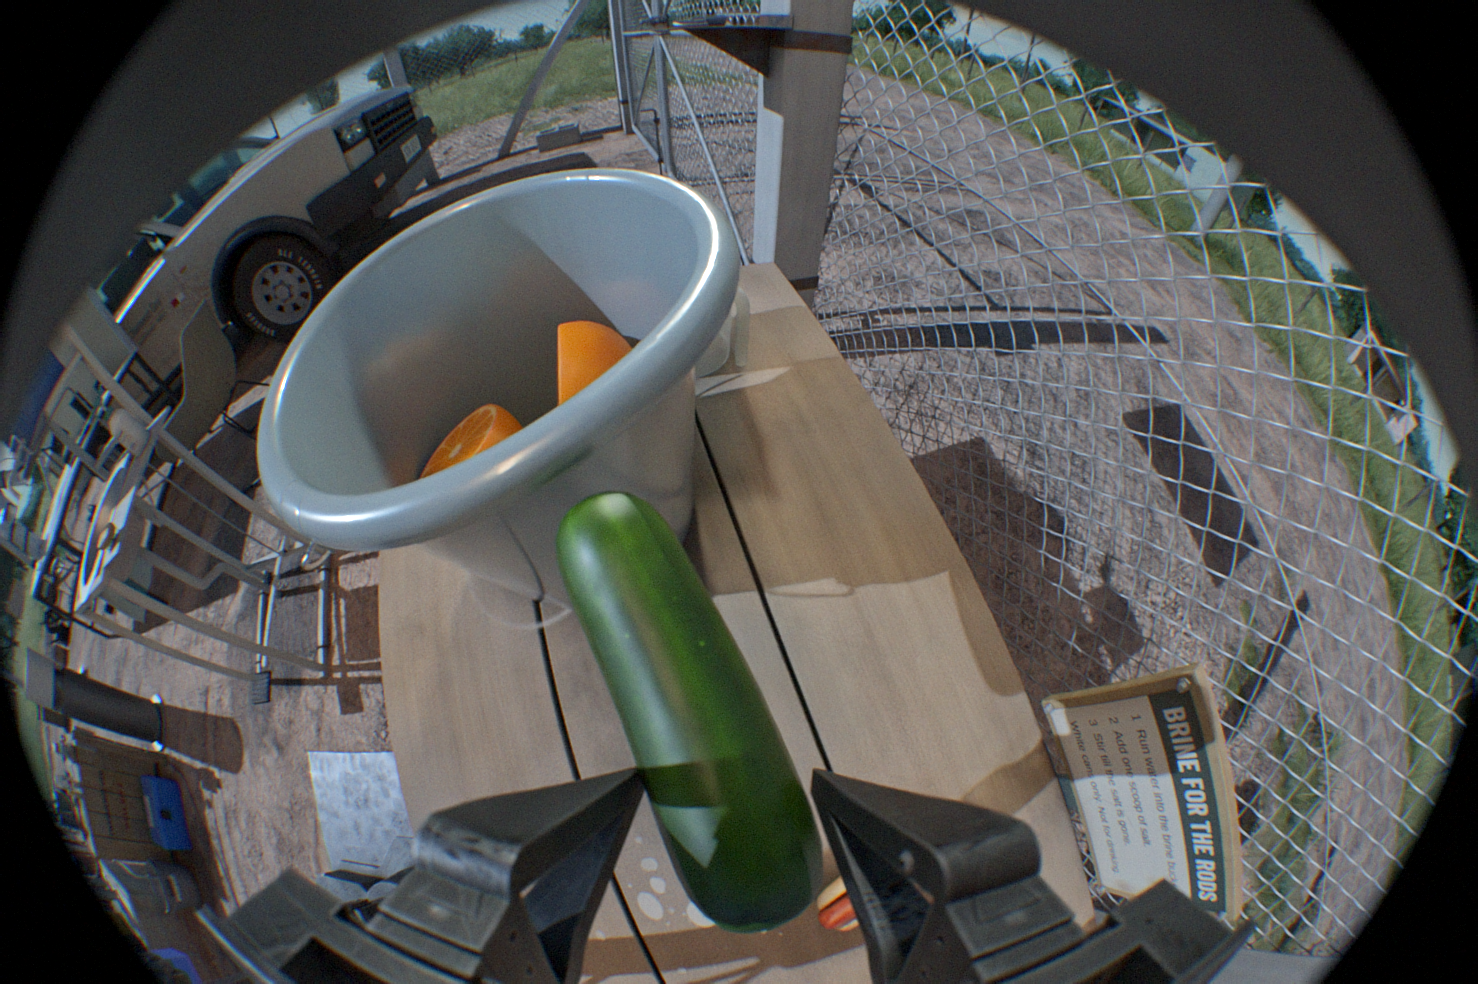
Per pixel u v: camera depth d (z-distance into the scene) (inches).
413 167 70.32
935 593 14.69
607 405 5.11
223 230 32.27
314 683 34.22
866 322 62.37
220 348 33.71
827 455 17.45
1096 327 67.89
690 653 4.41
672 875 10.10
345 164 43.97
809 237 40.03
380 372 9.44
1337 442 61.42
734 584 14.89
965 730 12.28
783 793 3.90
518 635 13.77
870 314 63.41
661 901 9.60
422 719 11.94
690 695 4.21
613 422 5.21
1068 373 59.77
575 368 11.16
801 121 28.17
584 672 13.29
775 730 4.55
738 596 14.68
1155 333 70.80
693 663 4.36
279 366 5.95
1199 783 4.86
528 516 6.73
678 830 3.66
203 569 38.84
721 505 16.33
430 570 14.76
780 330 21.05
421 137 70.69
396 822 12.37
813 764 11.99
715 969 8.28
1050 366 60.21
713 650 4.55
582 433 5.00
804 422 18.23
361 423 8.73
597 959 8.20
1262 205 357.96
